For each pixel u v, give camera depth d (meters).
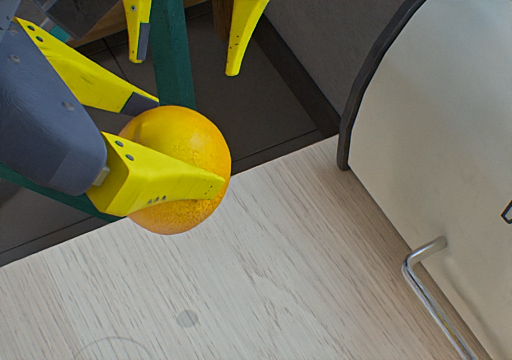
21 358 0.815
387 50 0.834
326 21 1.781
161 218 0.643
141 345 0.818
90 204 1.701
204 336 0.820
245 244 0.868
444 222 0.796
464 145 0.776
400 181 0.832
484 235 0.763
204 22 2.130
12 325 0.833
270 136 1.948
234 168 1.908
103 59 2.084
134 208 0.569
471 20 0.791
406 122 0.819
